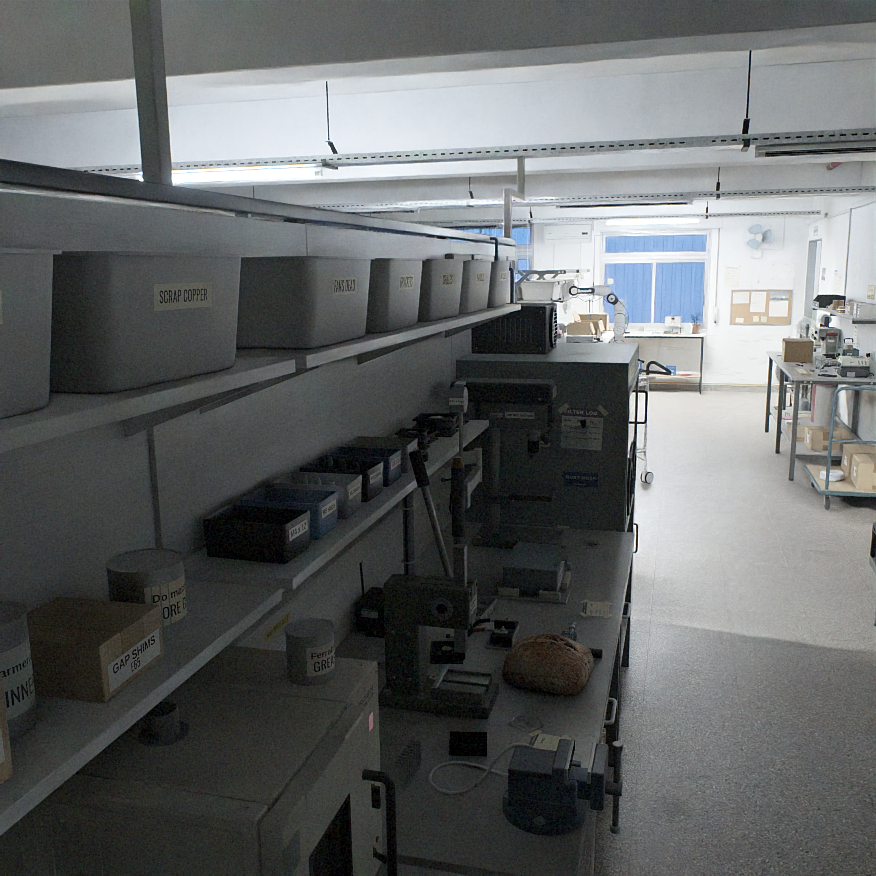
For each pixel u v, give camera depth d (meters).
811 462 8.271
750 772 3.240
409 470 2.137
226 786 1.017
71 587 1.233
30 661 0.953
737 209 12.178
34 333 0.810
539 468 3.245
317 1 2.886
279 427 1.863
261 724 1.155
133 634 1.061
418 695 1.913
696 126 5.883
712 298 12.787
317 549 1.555
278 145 6.674
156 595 1.165
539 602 2.517
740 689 3.873
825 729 3.532
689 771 3.251
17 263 0.777
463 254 3.304
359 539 2.269
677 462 8.341
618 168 6.147
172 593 1.182
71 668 1.010
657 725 3.579
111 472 1.311
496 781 1.644
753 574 5.306
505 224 4.403
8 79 3.239
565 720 1.861
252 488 1.754
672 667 4.093
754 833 2.892
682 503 6.905
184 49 3.038
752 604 4.838
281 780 1.027
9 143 7.282
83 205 1.244
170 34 3.041
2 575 1.105
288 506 1.606
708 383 12.987
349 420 2.262
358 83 6.103
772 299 12.564
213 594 1.345
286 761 1.067
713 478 7.700
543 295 9.469
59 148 7.169
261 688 1.254
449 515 3.322
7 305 0.771
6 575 1.111
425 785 1.634
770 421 10.449
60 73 3.179
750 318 12.692
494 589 2.602
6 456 1.103
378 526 2.395
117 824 1.002
